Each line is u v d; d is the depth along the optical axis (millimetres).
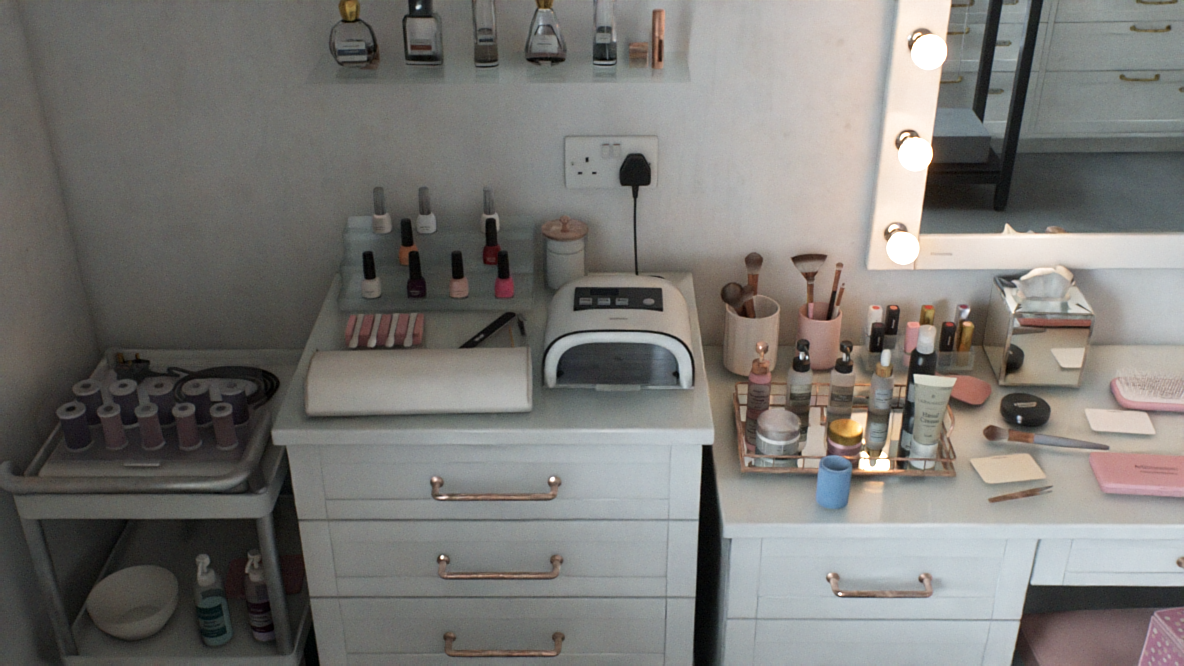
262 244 2008
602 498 1696
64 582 1975
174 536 2136
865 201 1957
